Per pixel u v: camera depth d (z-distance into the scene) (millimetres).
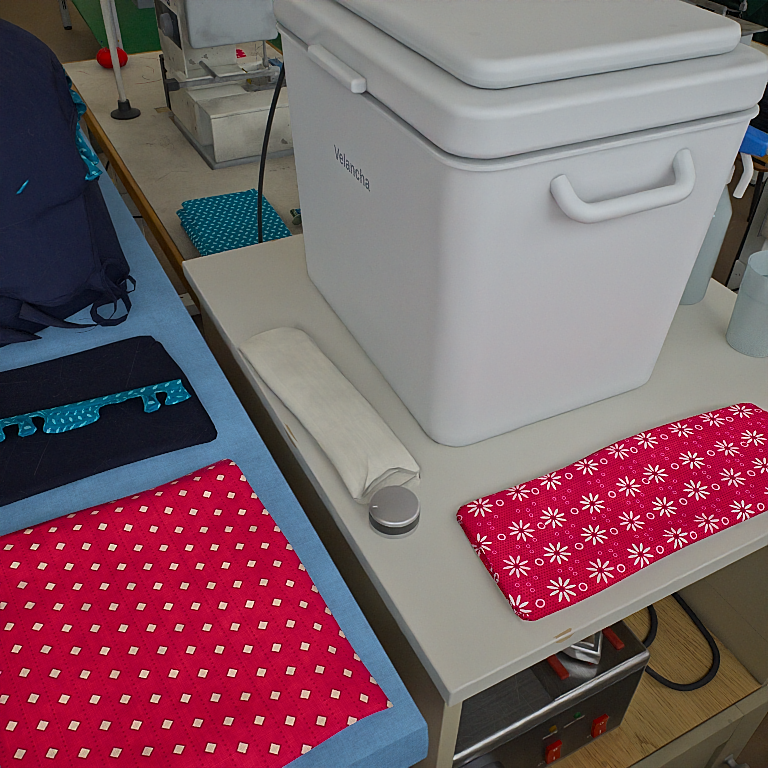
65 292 862
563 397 767
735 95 603
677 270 718
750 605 1062
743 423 763
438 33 571
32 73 854
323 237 865
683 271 723
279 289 954
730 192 3164
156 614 583
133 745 507
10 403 764
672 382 831
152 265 984
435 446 750
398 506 664
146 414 754
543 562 633
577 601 609
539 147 550
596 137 569
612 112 559
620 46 562
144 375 801
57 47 4404
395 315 736
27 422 730
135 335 871
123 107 1687
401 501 669
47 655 553
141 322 890
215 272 981
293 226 1341
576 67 553
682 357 865
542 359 713
